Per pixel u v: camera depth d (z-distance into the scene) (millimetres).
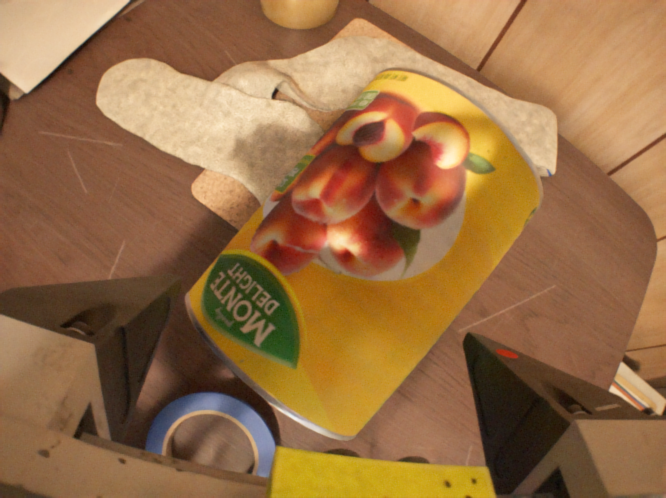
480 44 503
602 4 353
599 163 528
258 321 118
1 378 56
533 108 490
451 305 130
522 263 453
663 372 803
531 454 91
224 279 128
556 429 85
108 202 409
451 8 483
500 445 106
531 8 414
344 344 117
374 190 120
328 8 479
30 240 386
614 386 679
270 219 130
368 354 120
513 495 78
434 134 120
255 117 433
